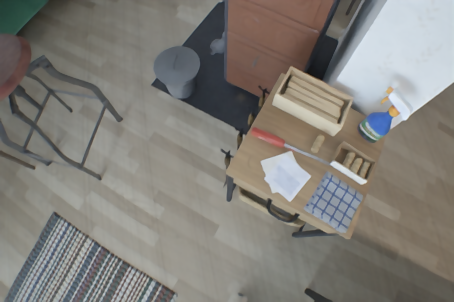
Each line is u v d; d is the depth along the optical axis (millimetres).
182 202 1423
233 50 1287
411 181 1473
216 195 1438
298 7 873
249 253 1342
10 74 755
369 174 769
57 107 1601
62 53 1745
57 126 1557
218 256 1336
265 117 861
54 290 1245
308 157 819
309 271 1313
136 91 1639
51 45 1772
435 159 1521
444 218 1398
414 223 1391
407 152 1533
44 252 1308
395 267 1313
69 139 1530
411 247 1347
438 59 562
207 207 1416
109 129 1553
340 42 1619
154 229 1374
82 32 1807
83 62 1715
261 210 1380
